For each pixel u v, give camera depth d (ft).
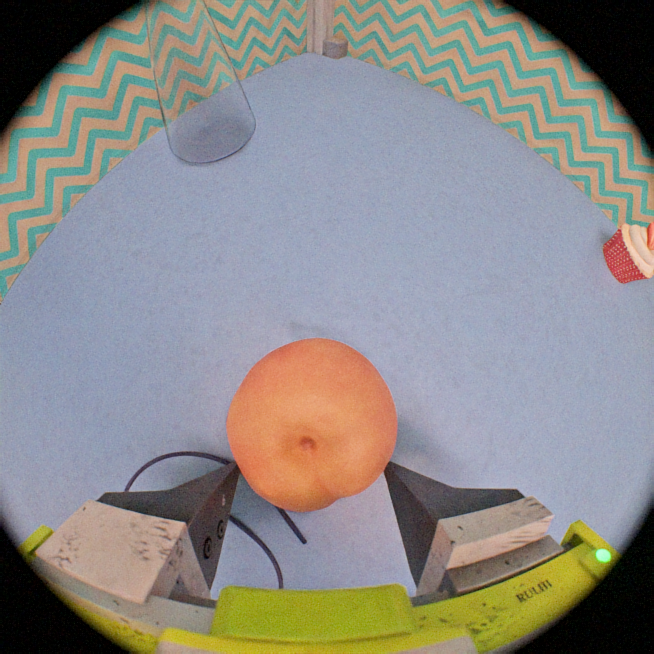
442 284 0.611
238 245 0.621
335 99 0.812
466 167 0.735
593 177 0.689
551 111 0.626
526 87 0.620
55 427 0.480
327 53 0.921
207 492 0.271
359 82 0.863
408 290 0.603
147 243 0.620
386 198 0.675
